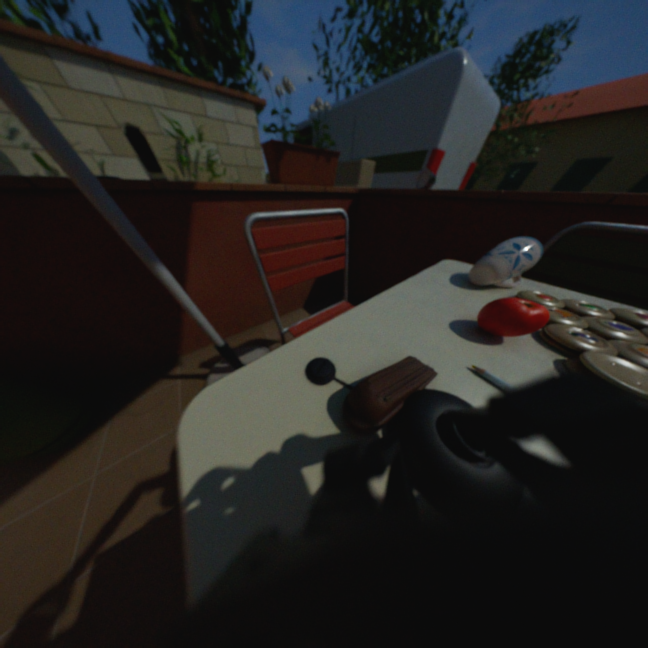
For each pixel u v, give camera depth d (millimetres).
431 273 387
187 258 757
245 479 106
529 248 284
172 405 814
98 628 396
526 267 296
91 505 551
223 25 2141
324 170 926
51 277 554
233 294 1011
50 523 519
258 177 2391
